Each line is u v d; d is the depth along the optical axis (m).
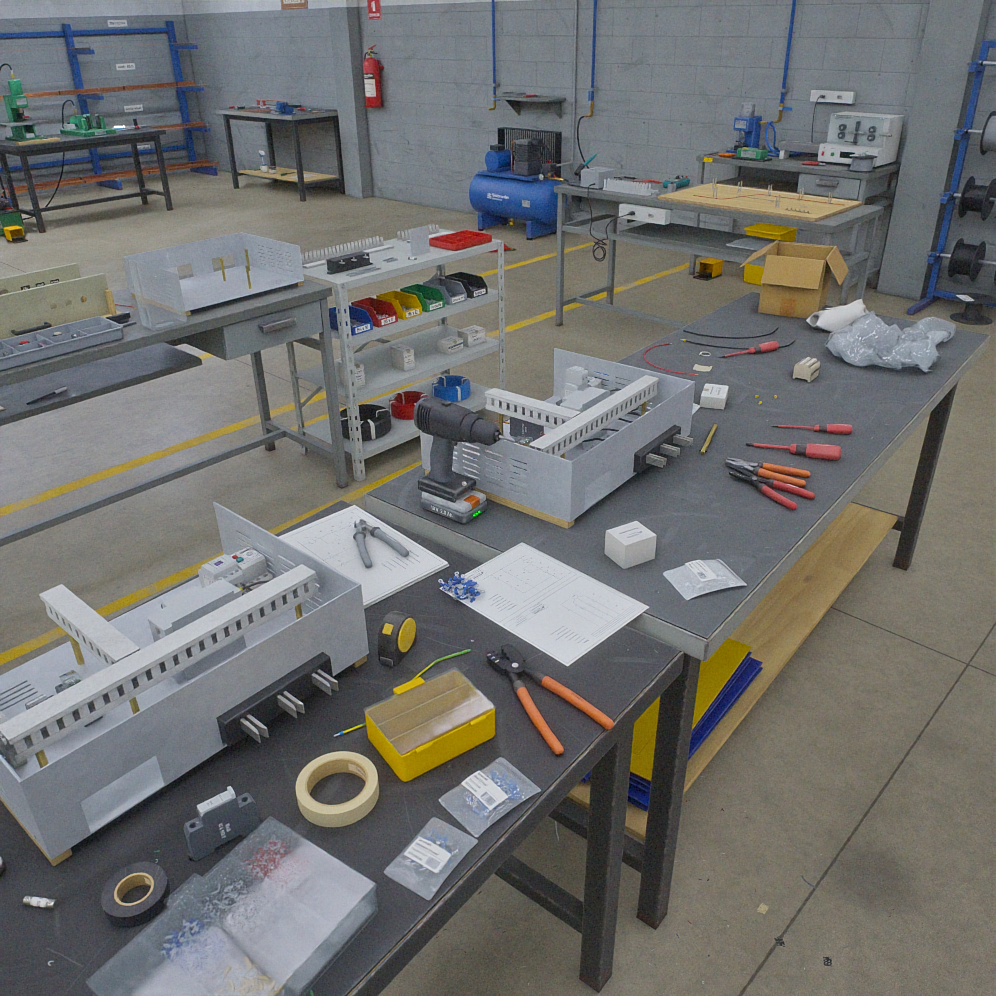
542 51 7.366
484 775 1.109
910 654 2.631
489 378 4.695
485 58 7.808
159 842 1.048
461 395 4.102
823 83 5.905
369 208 8.981
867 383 2.312
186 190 10.187
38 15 9.604
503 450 1.702
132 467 3.823
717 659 2.212
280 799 1.105
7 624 2.831
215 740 1.146
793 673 2.566
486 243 3.803
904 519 2.958
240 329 3.015
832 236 4.090
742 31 6.151
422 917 0.958
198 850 1.019
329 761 1.130
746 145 6.188
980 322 5.415
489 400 1.920
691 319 5.551
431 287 3.760
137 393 4.590
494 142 8.099
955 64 5.198
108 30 10.151
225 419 4.269
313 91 9.605
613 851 1.532
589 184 4.972
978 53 5.189
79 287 2.815
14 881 1.000
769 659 2.322
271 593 1.257
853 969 1.761
